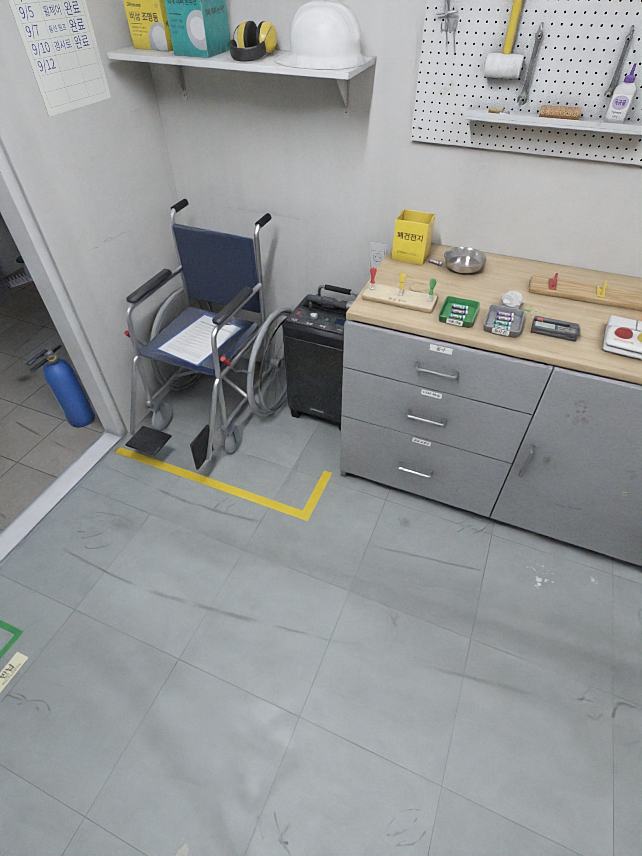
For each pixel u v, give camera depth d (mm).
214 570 1876
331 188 1939
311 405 2323
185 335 2111
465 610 1759
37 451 2311
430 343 1511
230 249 1998
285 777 1420
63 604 1788
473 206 1778
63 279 1798
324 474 2198
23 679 1612
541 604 1773
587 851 1307
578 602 1777
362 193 1904
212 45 1592
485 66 1435
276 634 1704
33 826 1352
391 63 1587
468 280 1716
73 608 1777
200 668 1629
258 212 2138
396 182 1827
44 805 1383
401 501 2093
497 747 1468
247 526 2012
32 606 1784
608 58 1366
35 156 1576
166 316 2408
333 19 1401
